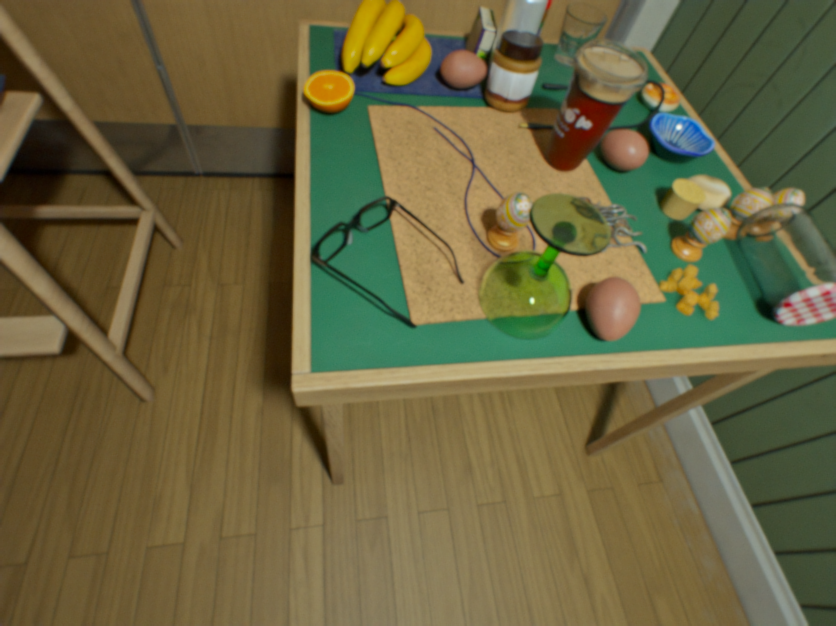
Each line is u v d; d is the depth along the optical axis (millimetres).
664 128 755
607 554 1044
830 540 847
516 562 1008
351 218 572
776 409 941
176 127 1327
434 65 797
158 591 890
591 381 536
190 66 1182
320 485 1038
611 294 491
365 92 727
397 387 467
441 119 708
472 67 717
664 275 595
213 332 1210
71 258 1273
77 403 1062
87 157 1375
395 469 1082
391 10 697
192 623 870
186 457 1031
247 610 893
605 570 1025
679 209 642
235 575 922
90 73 1164
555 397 1248
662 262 608
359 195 597
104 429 1039
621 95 549
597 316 497
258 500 1003
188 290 1270
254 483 1021
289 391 1150
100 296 1221
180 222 1397
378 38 682
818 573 870
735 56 1003
